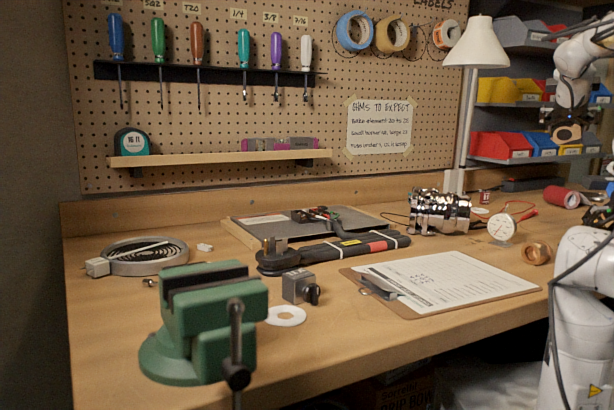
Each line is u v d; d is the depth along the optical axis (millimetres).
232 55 1156
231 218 1189
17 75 966
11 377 1095
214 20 1115
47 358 1126
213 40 1124
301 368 569
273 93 1233
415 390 1400
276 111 1249
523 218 1306
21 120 988
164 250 941
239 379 446
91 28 992
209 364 457
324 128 1336
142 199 1118
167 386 527
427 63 1469
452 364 1741
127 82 1051
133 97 1065
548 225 1265
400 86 1437
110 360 576
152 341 584
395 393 1363
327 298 770
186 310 441
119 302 737
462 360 1770
